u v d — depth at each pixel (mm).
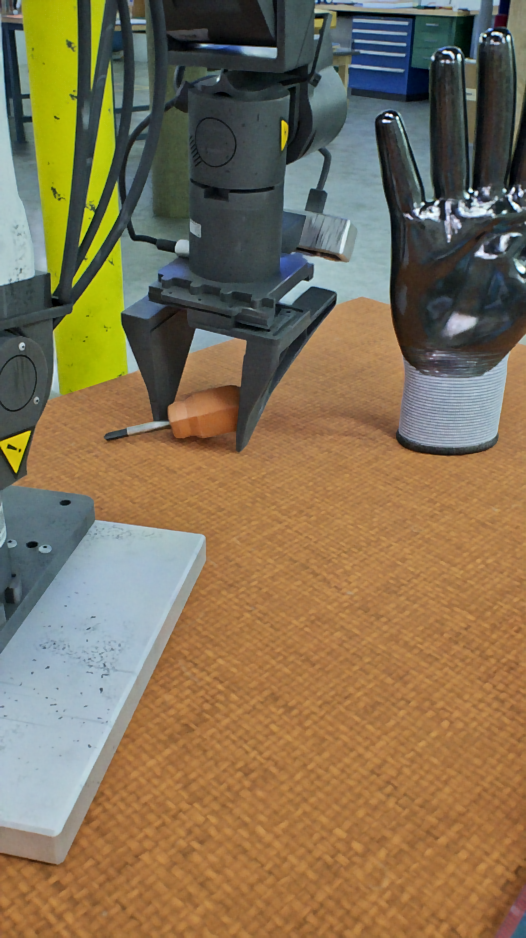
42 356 347
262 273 538
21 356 336
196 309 529
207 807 329
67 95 1215
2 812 304
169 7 465
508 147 499
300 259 573
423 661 402
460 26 8955
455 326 540
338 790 337
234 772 344
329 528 497
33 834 299
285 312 545
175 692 381
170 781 339
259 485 537
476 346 543
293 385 669
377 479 547
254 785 338
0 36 313
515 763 350
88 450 572
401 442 584
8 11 6801
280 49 461
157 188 4788
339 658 402
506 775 345
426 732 364
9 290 333
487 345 544
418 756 353
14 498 465
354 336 763
